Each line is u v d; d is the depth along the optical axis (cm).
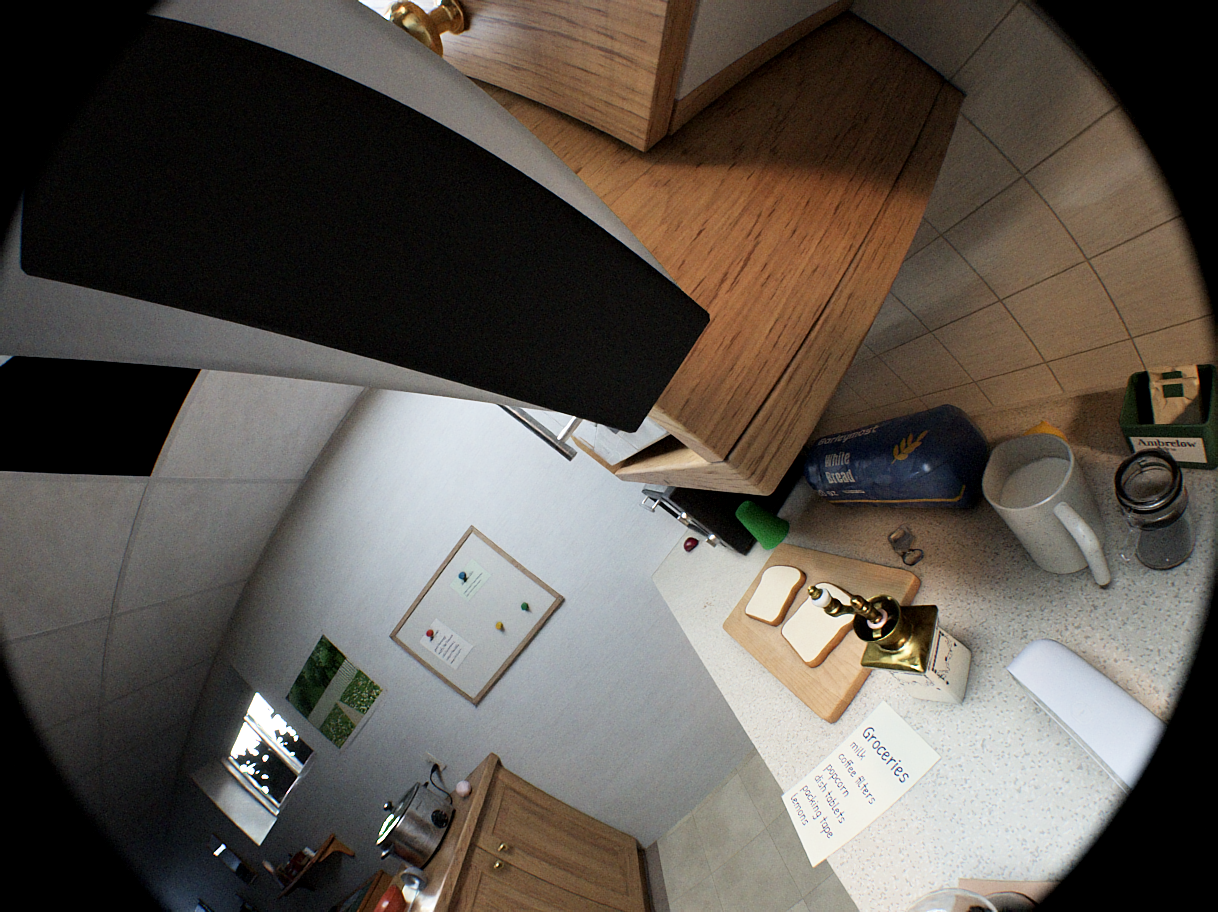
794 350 12.3
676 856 102.3
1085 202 12.2
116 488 51.6
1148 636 8.6
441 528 127.0
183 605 89.1
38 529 31.2
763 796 98.9
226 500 92.0
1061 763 10.0
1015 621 20.8
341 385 115.7
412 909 55.6
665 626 125.3
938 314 33.8
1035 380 28.0
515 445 129.7
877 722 27.3
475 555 125.4
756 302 12.4
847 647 36.3
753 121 13.2
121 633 62.3
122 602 61.1
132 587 64.1
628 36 7.7
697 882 85.4
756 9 8.5
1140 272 10.9
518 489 128.5
